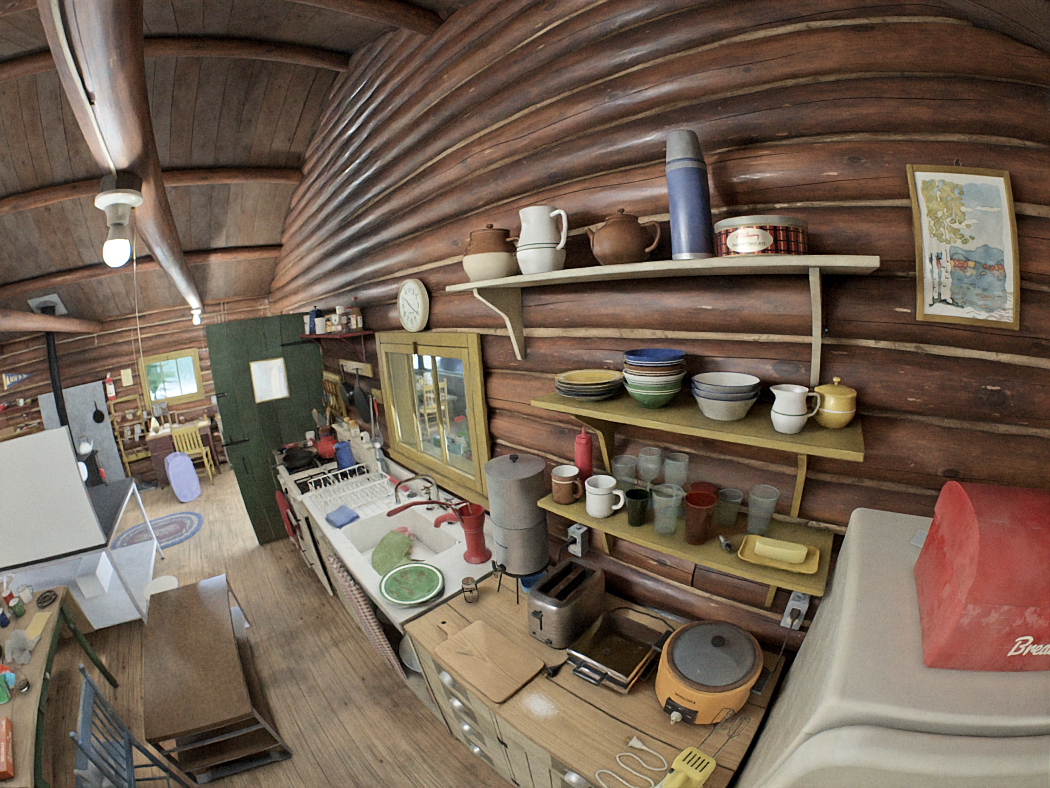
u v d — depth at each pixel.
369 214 2.041
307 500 1.937
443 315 1.651
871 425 0.666
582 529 1.264
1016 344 0.378
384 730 1.250
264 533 2.764
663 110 0.873
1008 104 0.241
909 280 0.564
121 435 3.280
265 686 1.335
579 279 0.994
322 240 2.853
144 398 3.557
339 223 2.501
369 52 1.891
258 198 3.177
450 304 1.607
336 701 1.372
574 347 1.203
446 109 1.435
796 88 0.608
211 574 2.184
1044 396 0.324
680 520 0.923
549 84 1.061
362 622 1.611
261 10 1.129
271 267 4.424
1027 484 0.351
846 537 0.616
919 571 0.364
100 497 1.618
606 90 0.927
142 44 0.198
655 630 0.931
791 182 0.686
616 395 1.025
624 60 0.882
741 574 0.690
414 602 1.165
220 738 0.736
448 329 1.706
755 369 0.826
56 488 0.945
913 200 0.482
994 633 0.158
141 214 0.574
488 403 1.560
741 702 0.630
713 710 0.619
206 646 1.132
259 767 0.819
